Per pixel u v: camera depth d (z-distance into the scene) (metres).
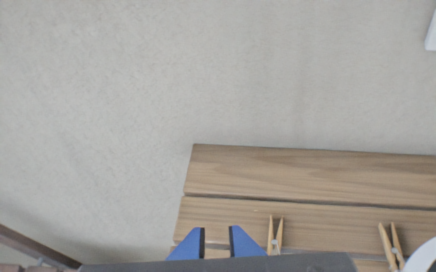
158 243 0.942
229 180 0.612
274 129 0.610
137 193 0.784
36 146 0.699
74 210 0.859
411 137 0.595
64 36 0.515
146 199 0.798
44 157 0.721
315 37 0.481
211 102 0.579
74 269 0.860
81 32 0.507
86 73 0.559
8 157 0.732
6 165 0.752
